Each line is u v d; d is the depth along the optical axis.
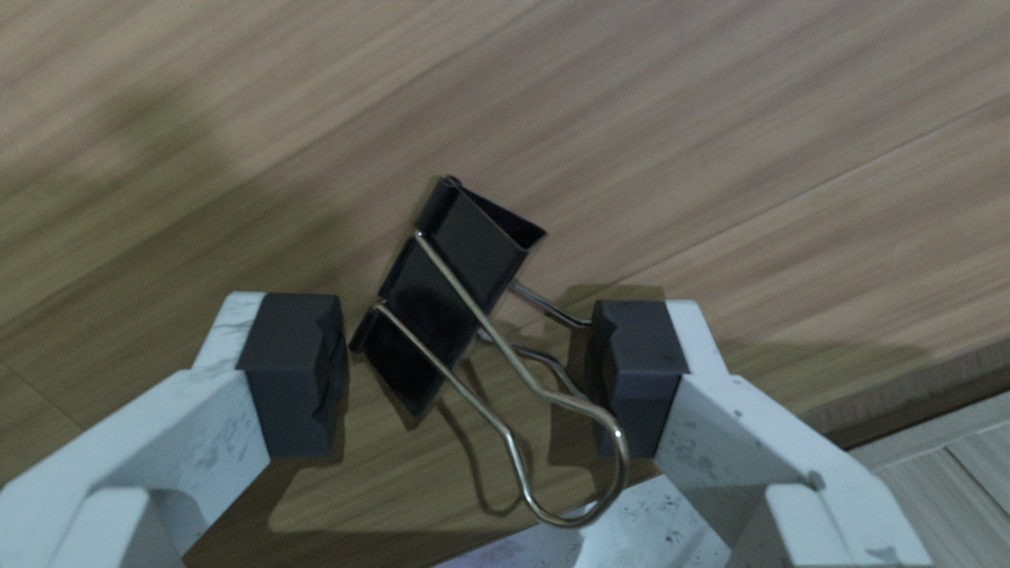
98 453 0.064
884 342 0.108
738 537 0.080
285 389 0.079
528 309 0.102
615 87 0.085
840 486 0.066
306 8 0.079
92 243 0.094
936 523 1.073
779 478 0.071
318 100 0.085
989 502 1.059
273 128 0.086
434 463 0.118
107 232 0.093
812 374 0.111
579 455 0.118
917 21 0.082
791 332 0.106
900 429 1.291
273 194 0.091
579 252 0.097
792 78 0.085
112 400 0.108
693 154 0.090
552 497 0.124
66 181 0.089
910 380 1.293
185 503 0.074
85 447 0.065
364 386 0.109
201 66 0.082
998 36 0.084
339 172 0.090
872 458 1.212
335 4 0.079
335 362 0.092
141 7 0.078
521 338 0.105
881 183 0.093
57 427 0.111
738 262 0.099
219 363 0.076
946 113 0.088
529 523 0.127
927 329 0.107
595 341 0.093
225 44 0.081
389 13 0.080
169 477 0.070
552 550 0.390
